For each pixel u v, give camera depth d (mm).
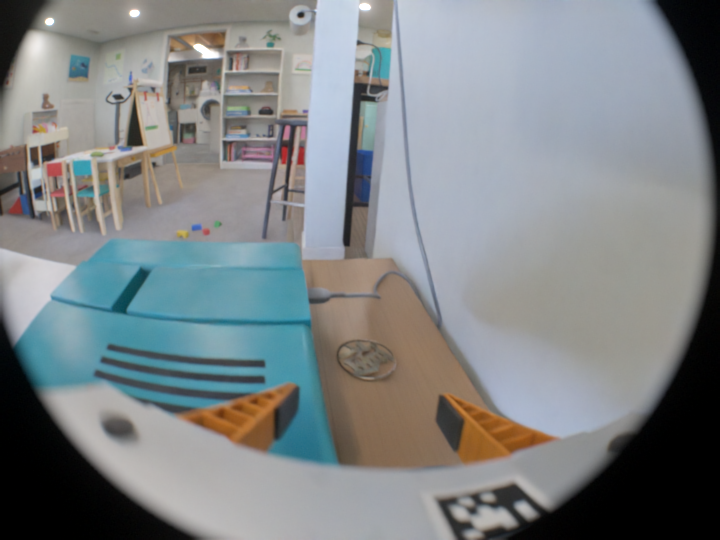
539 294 155
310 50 3659
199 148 5581
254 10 2956
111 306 151
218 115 4708
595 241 115
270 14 3156
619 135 97
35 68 1547
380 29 3714
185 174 3208
